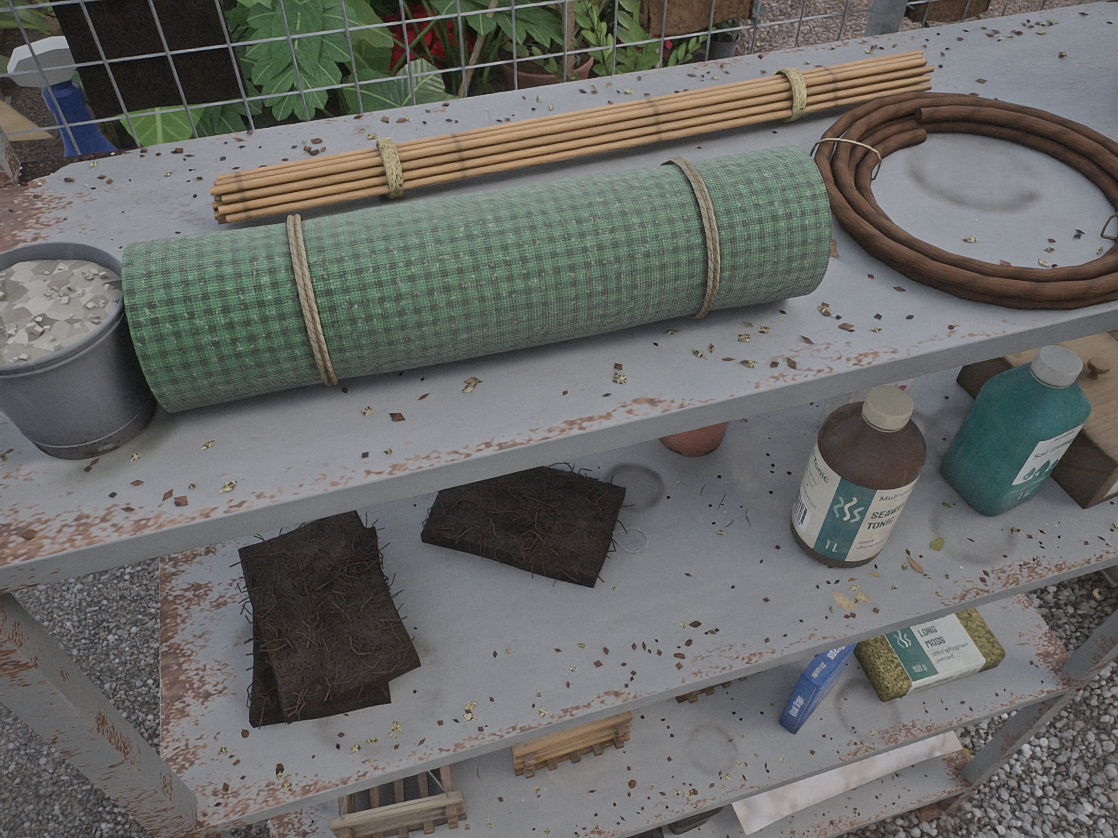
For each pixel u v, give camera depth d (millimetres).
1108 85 790
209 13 733
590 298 512
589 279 506
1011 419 899
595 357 563
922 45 840
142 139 2318
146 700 1913
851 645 1192
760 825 1572
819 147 685
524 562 933
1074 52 831
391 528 980
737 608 916
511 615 910
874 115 712
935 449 1056
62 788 1789
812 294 603
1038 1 4172
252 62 2472
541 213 502
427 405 536
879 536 903
